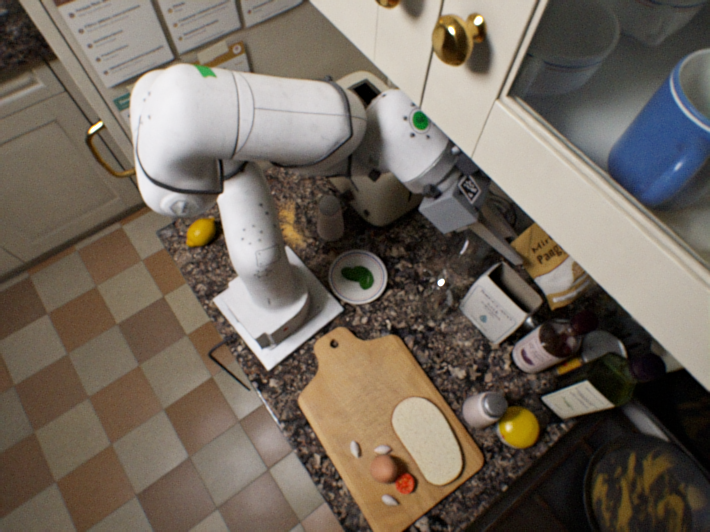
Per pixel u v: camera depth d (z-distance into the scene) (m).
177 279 1.861
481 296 0.789
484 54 0.322
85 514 1.497
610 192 0.302
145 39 0.625
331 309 0.871
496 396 0.717
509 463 0.777
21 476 1.538
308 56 0.842
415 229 0.967
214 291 0.892
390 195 0.842
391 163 0.502
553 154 0.320
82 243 1.915
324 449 0.777
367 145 0.500
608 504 0.765
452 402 0.817
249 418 1.642
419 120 0.475
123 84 0.659
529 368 0.807
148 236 1.940
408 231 0.964
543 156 0.329
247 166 0.636
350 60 0.921
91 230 1.910
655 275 0.304
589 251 0.343
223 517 1.508
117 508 1.509
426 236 0.960
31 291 1.818
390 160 0.498
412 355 0.851
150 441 1.598
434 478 0.735
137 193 1.823
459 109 0.377
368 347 0.839
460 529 0.733
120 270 1.869
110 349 1.730
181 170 0.413
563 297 0.652
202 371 1.707
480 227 0.552
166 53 0.660
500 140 0.357
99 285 1.838
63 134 1.445
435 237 0.960
